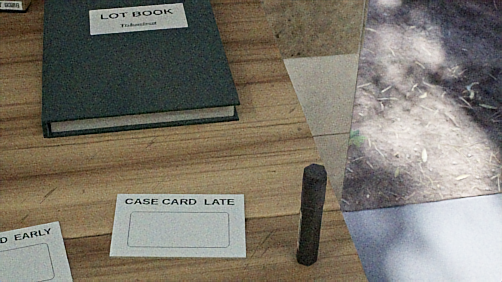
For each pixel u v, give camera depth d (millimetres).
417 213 1993
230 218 817
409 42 2589
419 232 1944
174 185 857
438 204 2019
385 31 2634
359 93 2370
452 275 1840
